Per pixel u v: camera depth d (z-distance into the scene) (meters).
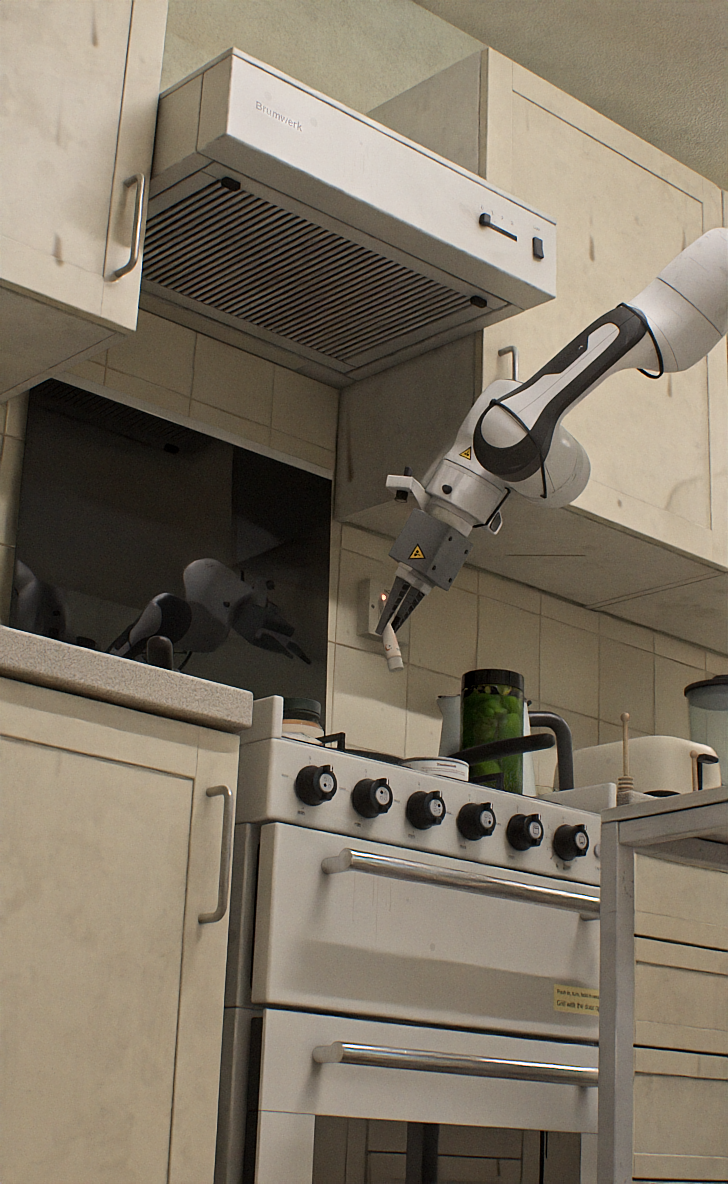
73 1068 1.701
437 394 2.776
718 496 3.056
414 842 2.032
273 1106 1.809
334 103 2.399
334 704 2.802
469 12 3.334
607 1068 1.936
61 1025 1.703
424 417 2.785
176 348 2.740
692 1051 2.320
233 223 2.466
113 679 1.805
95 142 2.307
